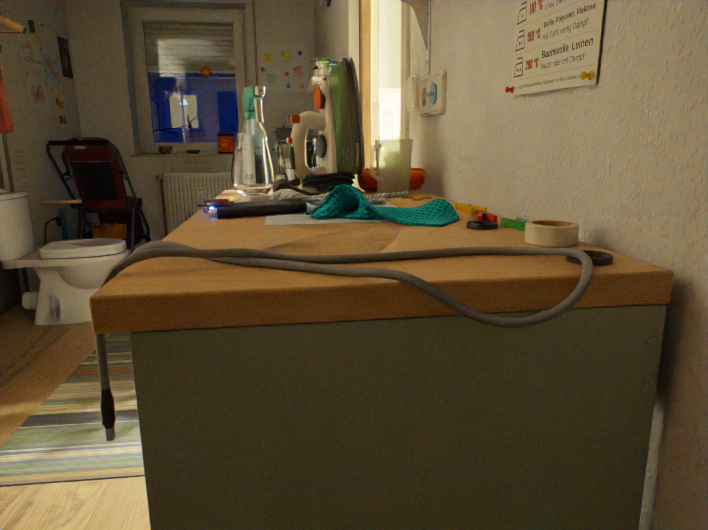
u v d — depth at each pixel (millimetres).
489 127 830
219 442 405
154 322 376
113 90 4474
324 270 420
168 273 431
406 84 1289
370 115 2356
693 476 435
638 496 470
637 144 487
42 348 2672
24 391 2201
